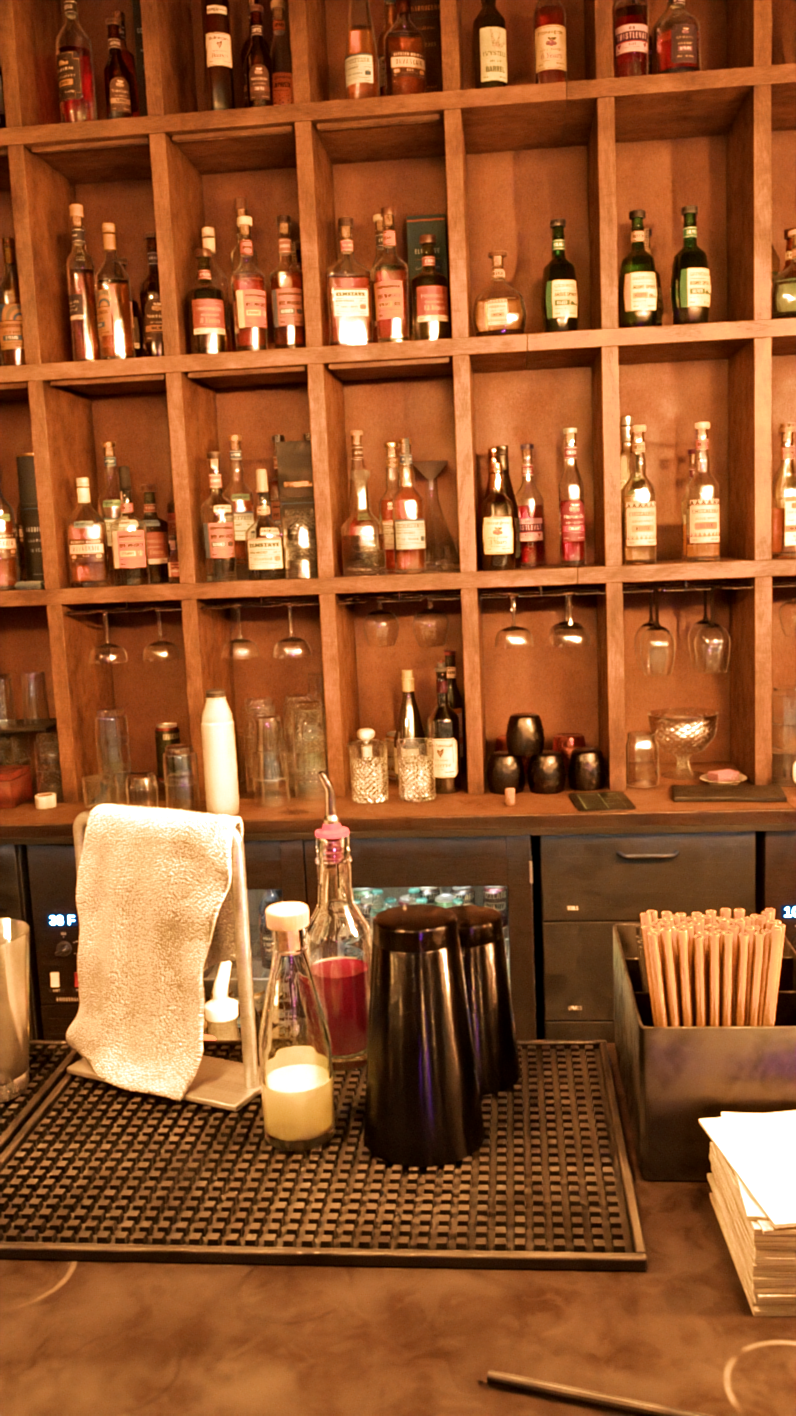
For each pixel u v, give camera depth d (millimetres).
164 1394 641
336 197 3021
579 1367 648
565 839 2664
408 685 2956
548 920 2696
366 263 3038
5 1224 794
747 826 2586
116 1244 766
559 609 3120
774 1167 731
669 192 2943
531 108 2667
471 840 2685
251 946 3331
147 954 981
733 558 2947
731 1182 733
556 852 2670
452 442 3083
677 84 2594
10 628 3272
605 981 2703
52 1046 1077
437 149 2925
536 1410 618
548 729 3169
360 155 2945
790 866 2636
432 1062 841
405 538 2828
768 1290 682
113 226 2811
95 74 3033
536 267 2999
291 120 2683
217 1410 628
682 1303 698
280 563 2875
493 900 3144
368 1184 835
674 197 2943
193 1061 965
